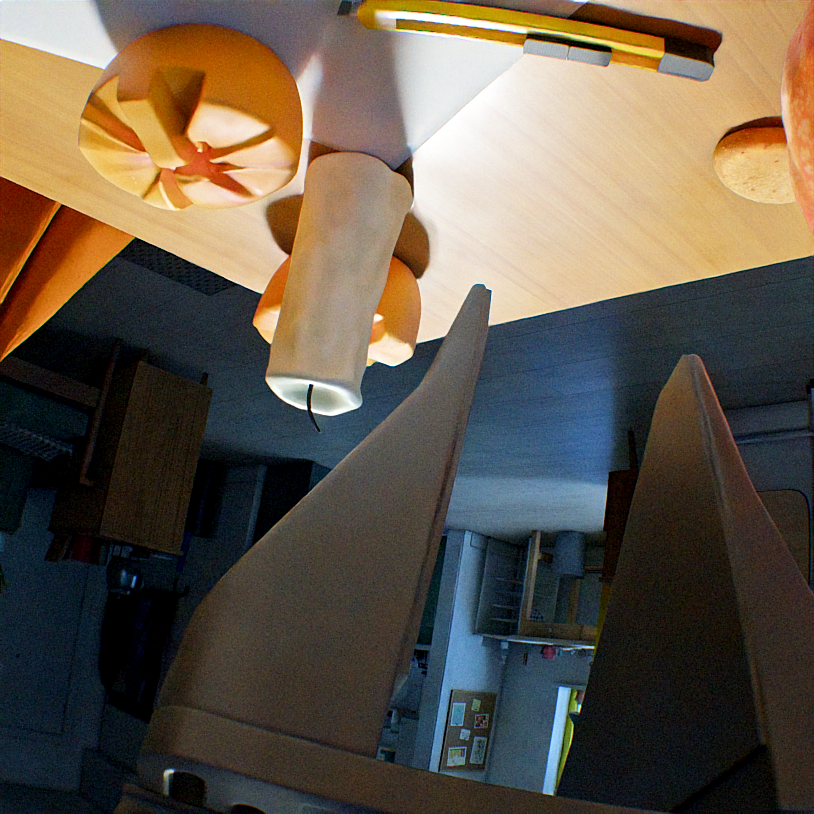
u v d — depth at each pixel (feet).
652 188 1.194
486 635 19.194
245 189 1.085
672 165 1.126
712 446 0.374
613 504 10.150
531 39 0.886
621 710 0.384
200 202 1.105
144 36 0.952
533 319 7.721
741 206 1.185
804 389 8.136
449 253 1.516
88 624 18.367
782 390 8.280
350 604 0.265
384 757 21.393
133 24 0.982
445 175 1.266
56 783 17.076
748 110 0.967
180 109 0.949
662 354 7.973
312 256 1.206
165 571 17.735
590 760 0.400
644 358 8.150
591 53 0.891
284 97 0.967
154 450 10.198
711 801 0.283
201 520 16.280
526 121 1.097
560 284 1.560
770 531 0.341
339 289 1.188
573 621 18.998
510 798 0.227
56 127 1.248
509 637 17.765
